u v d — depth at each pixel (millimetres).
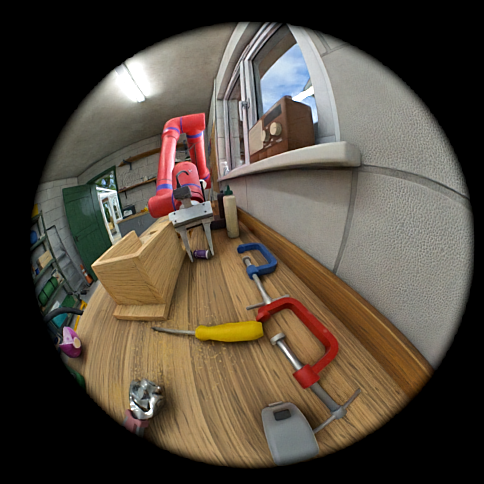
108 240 1924
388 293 94
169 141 442
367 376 63
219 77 454
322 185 173
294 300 197
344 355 108
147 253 172
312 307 197
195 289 252
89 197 1145
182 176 334
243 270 306
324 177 164
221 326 153
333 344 117
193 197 342
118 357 80
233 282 271
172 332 151
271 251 376
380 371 57
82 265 1106
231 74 374
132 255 146
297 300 196
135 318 158
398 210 75
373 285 118
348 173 123
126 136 945
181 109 976
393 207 80
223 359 129
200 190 369
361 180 109
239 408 67
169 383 81
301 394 77
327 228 187
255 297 231
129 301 171
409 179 51
